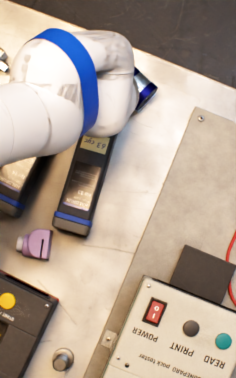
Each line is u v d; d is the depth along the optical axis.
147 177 0.985
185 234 0.965
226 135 0.976
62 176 0.987
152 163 0.986
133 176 0.985
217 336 0.858
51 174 0.987
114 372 0.861
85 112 0.707
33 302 0.888
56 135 0.678
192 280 0.944
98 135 0.773
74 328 0.969
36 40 0.678
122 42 0.749
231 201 0.968
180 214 0.968
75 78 0.676
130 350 0.862
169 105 0.993
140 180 0.985
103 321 0.969
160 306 0.861
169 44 1.919
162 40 1.920
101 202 0.983
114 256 0.976
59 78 0.666
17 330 0.886
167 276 0.961
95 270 0.975
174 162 0.974
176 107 0.993
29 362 0.950
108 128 0.764
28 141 0.643
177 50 1.917
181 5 1.928
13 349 0.884
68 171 0.987
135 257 0.964
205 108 0.992
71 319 0.970
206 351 0.861
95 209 0.982
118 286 0.973
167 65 0.998
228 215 0.966
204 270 0.945
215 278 0.944
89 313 0.970
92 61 0.691
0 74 1.001
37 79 0.665
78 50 0.680
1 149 0.613
